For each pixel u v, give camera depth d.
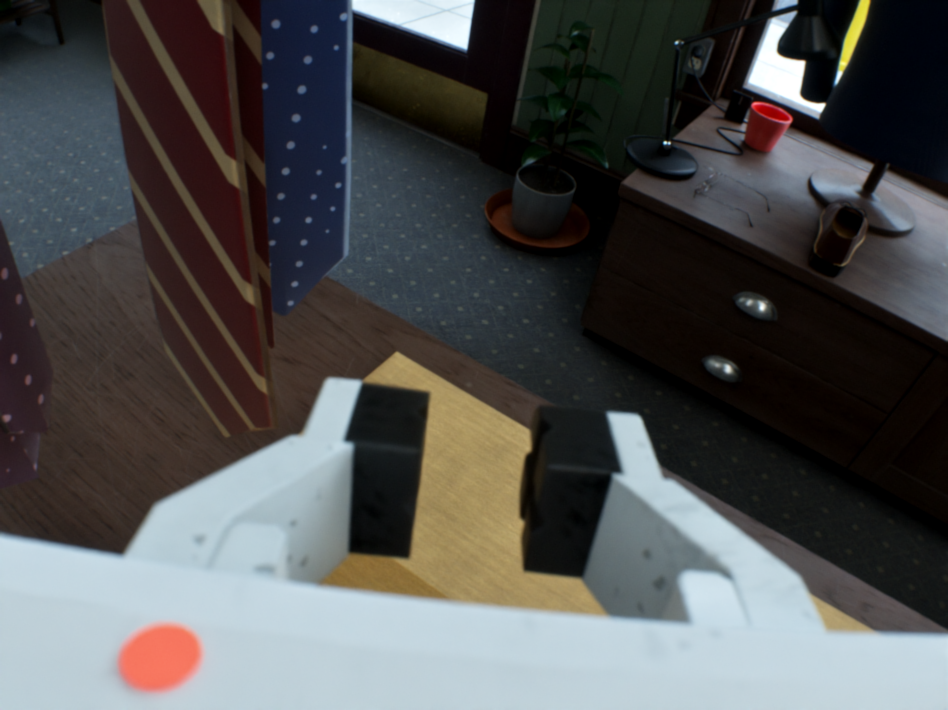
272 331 0.308
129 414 0.434
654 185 1.500
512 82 2.248
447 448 0.448
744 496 1.560
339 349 0.504
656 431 1.667
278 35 0.298
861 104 1.404
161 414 0.438
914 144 1.384
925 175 1.415
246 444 0.432
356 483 0.085
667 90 1.991
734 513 0.448
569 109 1.983
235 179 0.224
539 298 1.969
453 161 2.466
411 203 2.227
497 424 0.469
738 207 1.492
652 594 0.079
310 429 0.083
